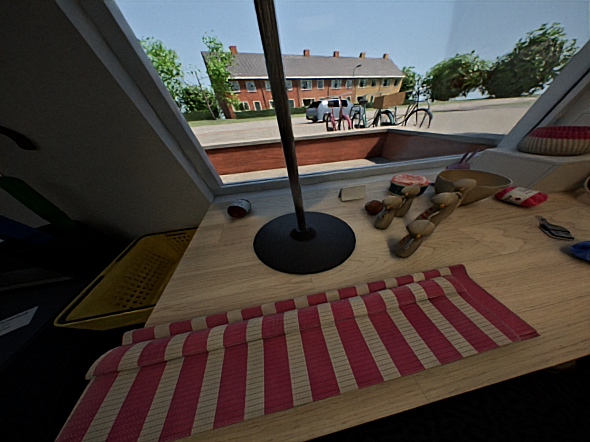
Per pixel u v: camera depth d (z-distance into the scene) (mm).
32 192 472
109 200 606
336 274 360
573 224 443
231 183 780
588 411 408
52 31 317
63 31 319
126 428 186
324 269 362
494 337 234
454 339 236
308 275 362
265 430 188
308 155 2321
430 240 429
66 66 352
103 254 618
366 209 536
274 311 284
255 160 2231
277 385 208
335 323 264
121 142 476
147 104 467
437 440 387
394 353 227
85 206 606
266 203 670
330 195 693
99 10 352
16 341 632
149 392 211
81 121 425
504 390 446
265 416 197
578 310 270
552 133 504
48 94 378
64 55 341
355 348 235
